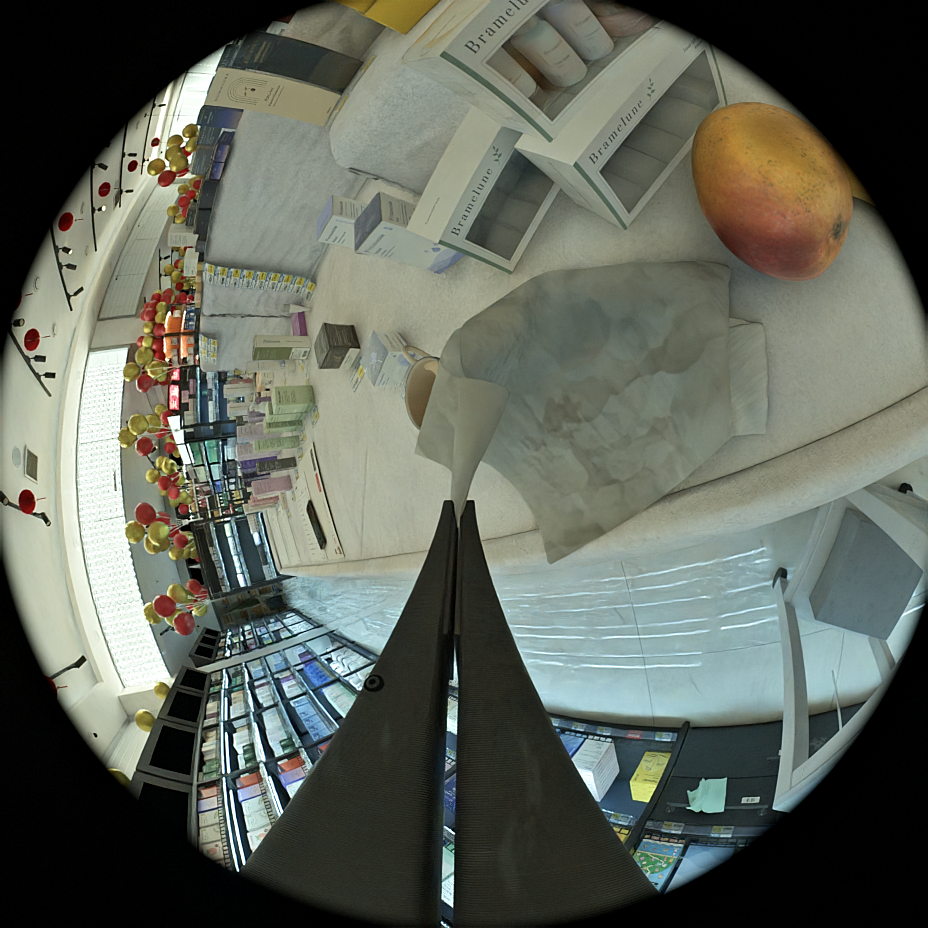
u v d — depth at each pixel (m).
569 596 1.183
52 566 1.221
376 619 2.612
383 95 0.185
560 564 0.337
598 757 0.844
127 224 2.578
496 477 0.383
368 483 0.620
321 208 0.559
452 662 0.061
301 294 0.772
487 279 0.348
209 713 1.555
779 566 0.610
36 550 0.981
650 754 0.765
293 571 1.338
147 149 1.953
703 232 0.175
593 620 1.110
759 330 0.159
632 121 0.118
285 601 7.420
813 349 0.134
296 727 1.811
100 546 2.193
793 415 0.156
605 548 0.266
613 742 0.885
